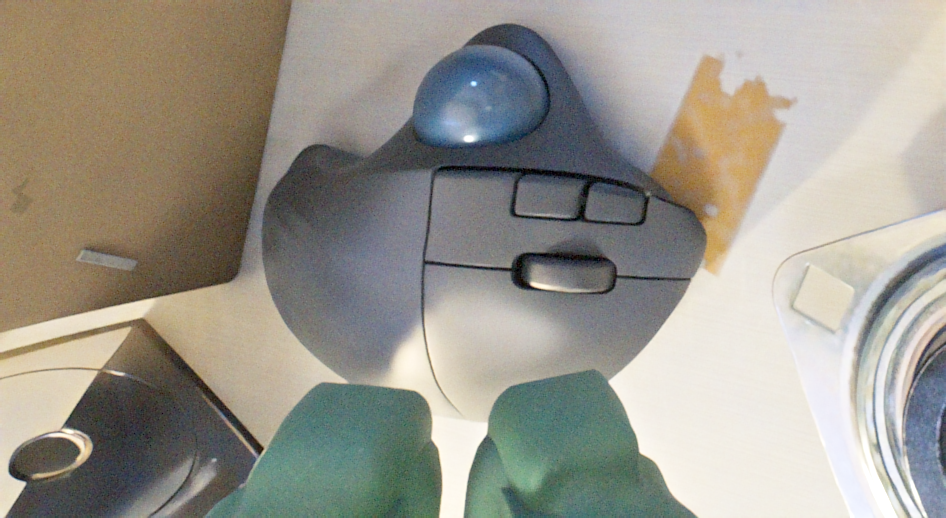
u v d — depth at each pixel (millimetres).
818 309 200
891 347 177
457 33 252
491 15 249
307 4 276
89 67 224
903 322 176
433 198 195
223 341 265
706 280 211
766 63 214
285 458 91
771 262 206
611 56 232
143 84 236
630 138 225
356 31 266
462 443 229
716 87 218
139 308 279
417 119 207
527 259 195
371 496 89
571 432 97
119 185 233
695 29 223
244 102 264
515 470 96
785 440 198
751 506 199
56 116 219
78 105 222
